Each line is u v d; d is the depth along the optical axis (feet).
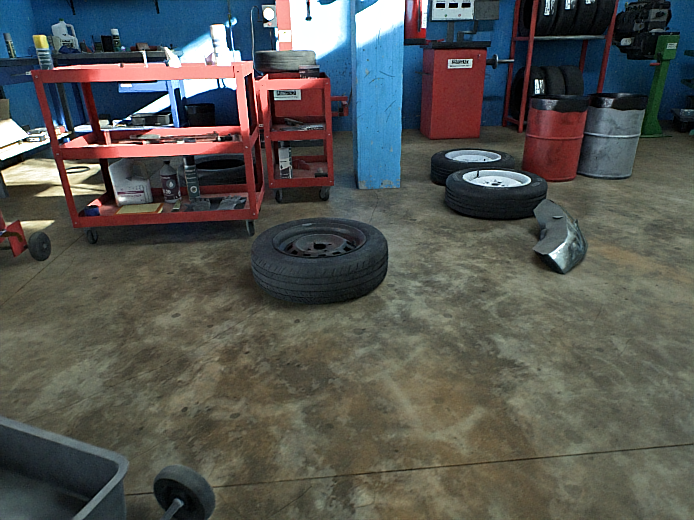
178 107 17.279
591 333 5.380
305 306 6.060
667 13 15.225
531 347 5.158
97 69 6.882
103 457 3.020
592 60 17.942
